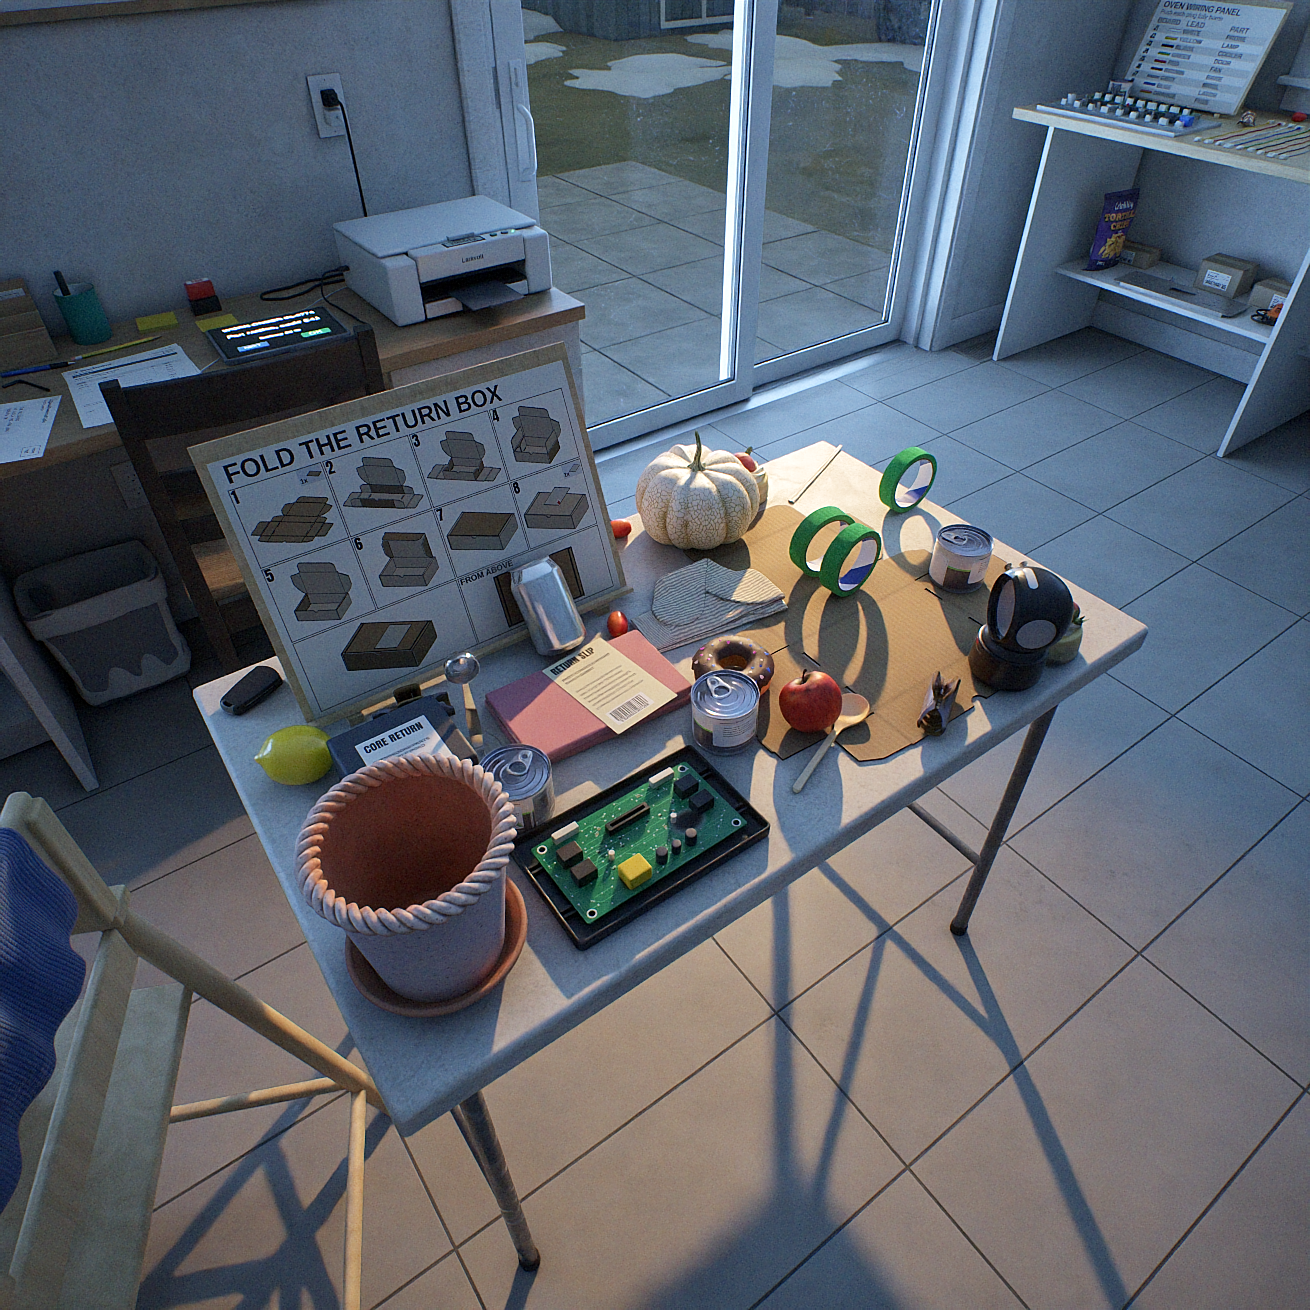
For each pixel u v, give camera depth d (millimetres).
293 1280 1251
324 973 809
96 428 1538
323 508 975
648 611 1188
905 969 1602
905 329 3600
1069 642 1082
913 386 3347
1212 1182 1337
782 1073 1466
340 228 1910
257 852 1797
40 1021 707
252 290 2015
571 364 2043
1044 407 3219
